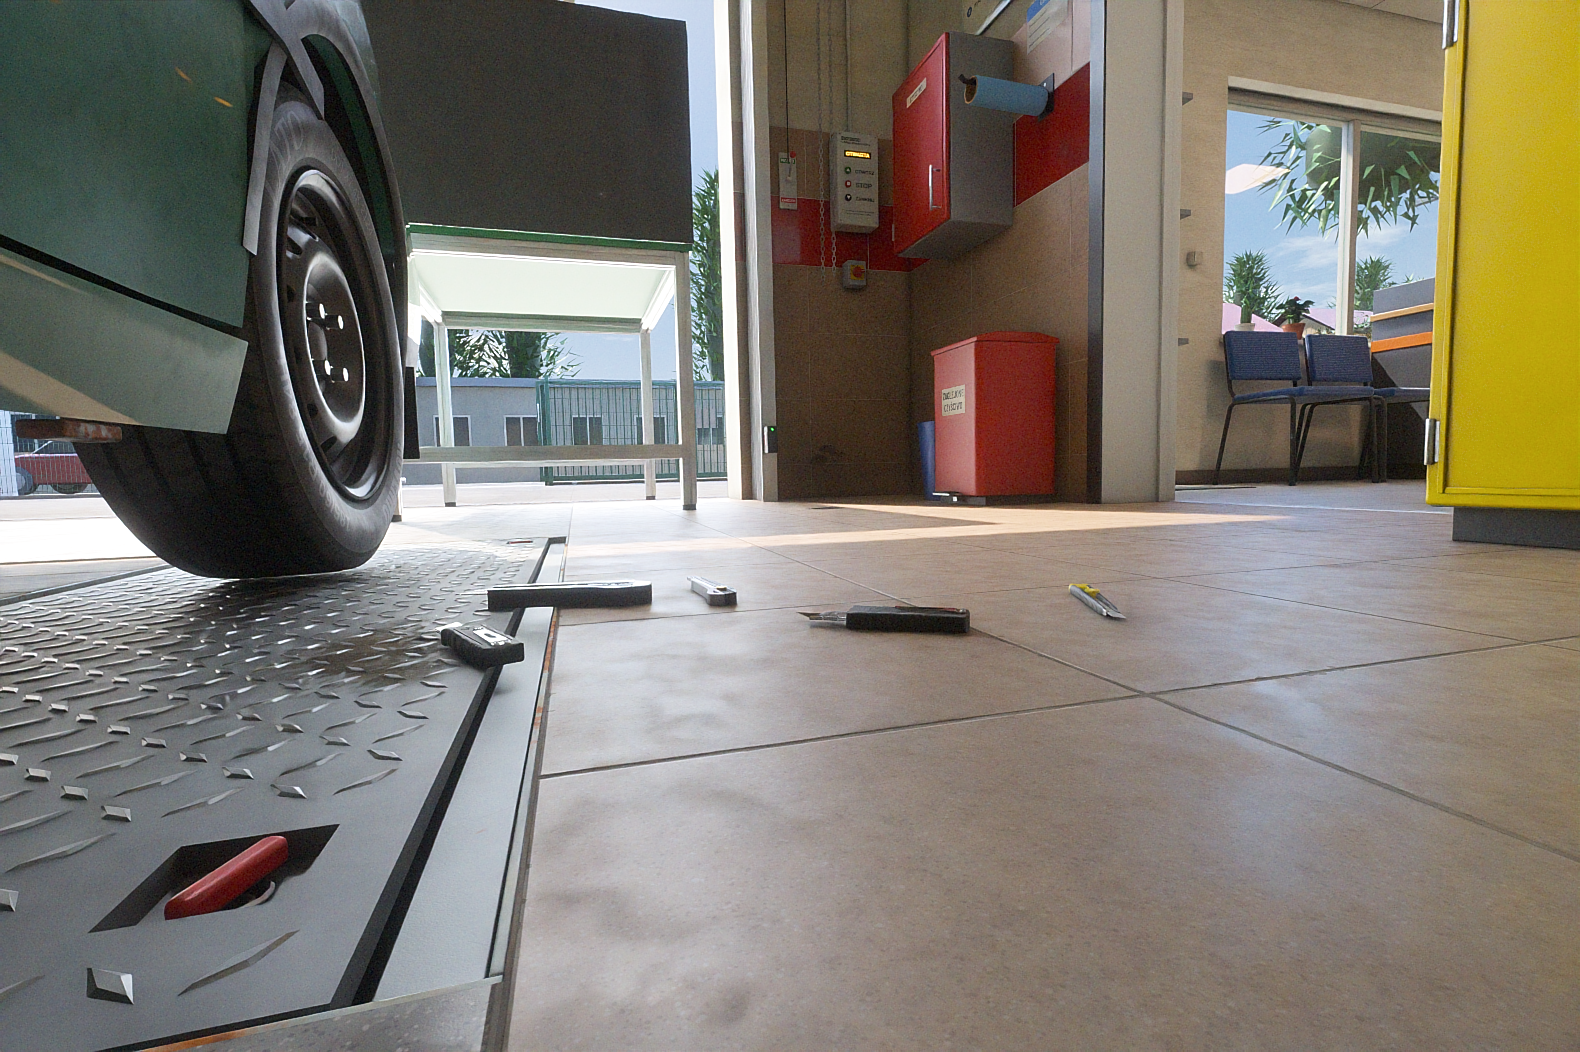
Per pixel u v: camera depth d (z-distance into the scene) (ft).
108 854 0.776
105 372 1.509
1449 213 3.163
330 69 2.995
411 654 1.624
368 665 1.549
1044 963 0.566
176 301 1.680
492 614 2.099
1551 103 2.830
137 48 1.506
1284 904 0.635
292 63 2.210
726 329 11.001
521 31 6.998
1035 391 7.419
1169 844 0.739
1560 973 0.543
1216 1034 0.492
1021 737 1.040
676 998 0.538
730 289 10.606
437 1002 0.540
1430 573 2.424
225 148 1.824
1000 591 2.267
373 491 3.277
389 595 2.494
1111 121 6.937
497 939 0.615
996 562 2.961
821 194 10.257
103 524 7.765
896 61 10.753
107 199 1.433
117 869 0.745
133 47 1.492
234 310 1.897
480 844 0.851
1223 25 12.392
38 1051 0.507
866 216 10.412
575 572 2.955
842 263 10.704
